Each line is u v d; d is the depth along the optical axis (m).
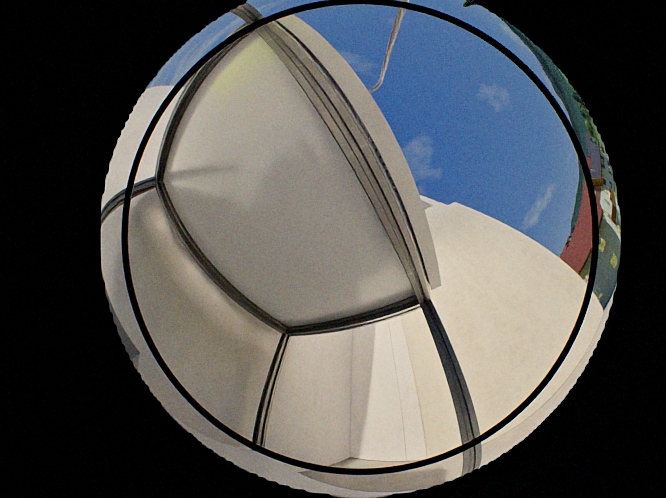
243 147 0.141
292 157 0.159
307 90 0.093
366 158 0.138
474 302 0.652
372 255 0.244
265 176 0.169
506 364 0.241
